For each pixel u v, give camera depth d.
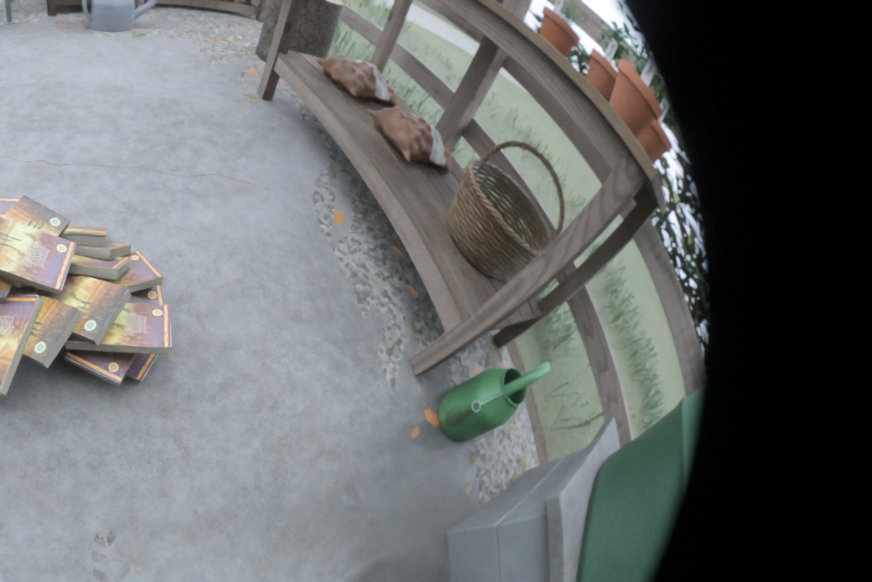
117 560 0.594
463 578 0.426
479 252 0.565
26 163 1.056
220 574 0.568
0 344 0.641
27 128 1.140
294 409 0.705
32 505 0.645
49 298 0.680
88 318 0.646
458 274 0.597
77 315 0.641
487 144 0.719
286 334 0.785
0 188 1.010
